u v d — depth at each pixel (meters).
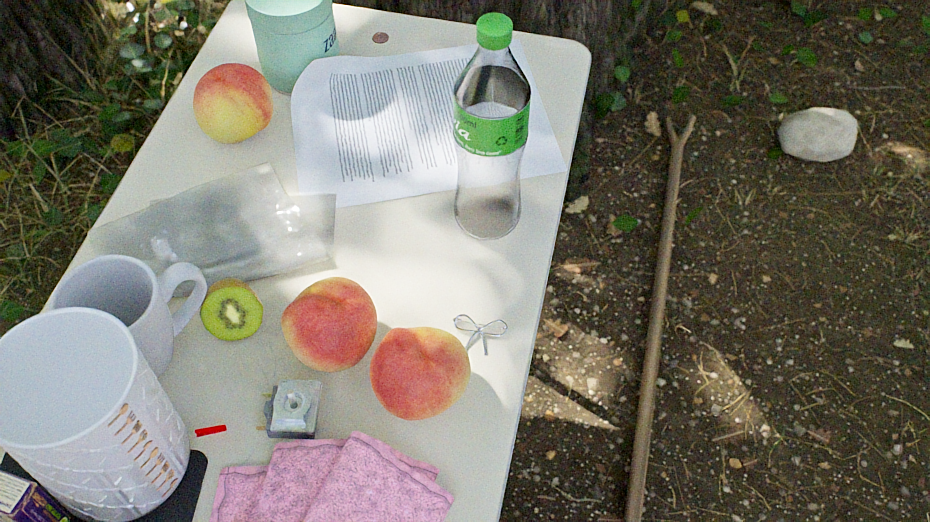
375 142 0.938
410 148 0.933
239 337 0.785
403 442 0.733
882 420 1.497
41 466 0.591
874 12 2.132
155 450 0.649
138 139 1.775
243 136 0.910
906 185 1.817
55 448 0.569
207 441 0.731
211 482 0.710
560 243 1.715
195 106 0.893
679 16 2.101
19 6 1.717
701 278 1.671
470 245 0.858
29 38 1.749
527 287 0.829
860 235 1.736
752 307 1.628
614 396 1.518
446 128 0.951
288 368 0.773
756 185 1.811
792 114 1.852
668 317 1.617
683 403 1.507
